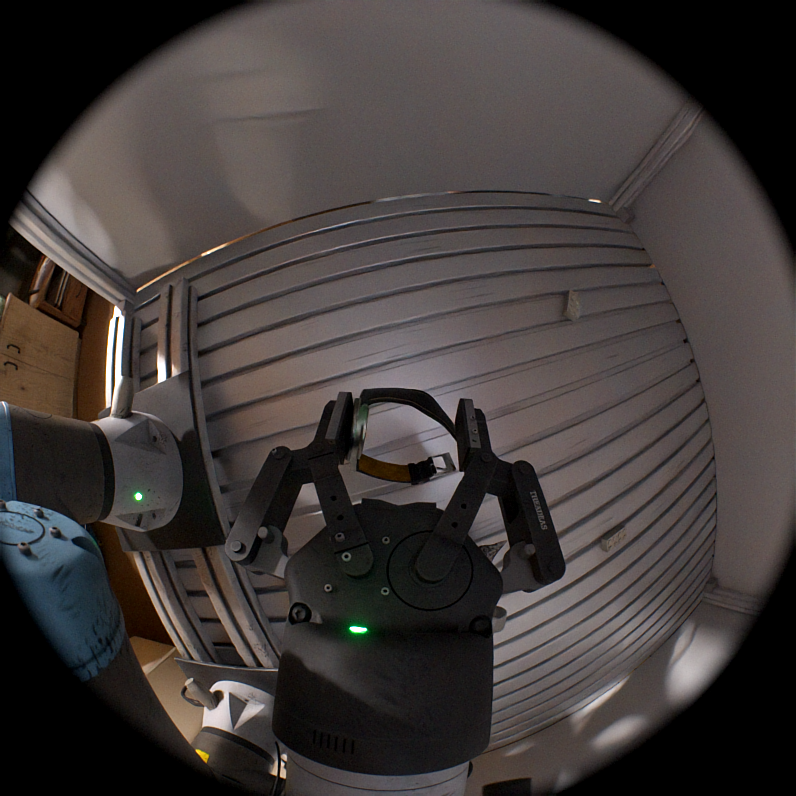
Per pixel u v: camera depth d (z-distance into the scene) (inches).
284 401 11.51
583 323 13.02
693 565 10.61
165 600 7.91
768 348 5.95
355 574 3.25
